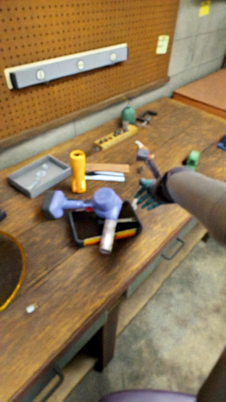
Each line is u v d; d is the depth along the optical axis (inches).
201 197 13.58
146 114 59.21
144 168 43.84
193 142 51.15
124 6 43.42
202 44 70.02
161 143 50.13
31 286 27.34
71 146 47.56
